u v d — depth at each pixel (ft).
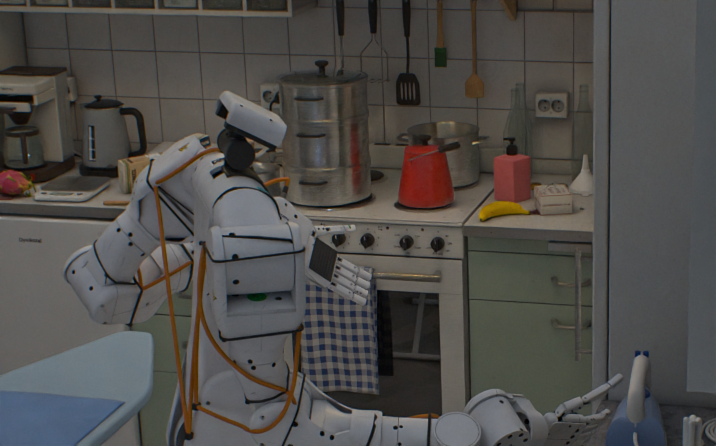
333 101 15.790
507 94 17.127
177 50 17.802
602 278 11.244
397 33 17.185
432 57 17.182
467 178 16.730
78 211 16.448
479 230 15.548
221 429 9.199
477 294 15.888
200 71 17.821
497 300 15.891
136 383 12.124
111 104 17.366
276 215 8.650
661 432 10.504
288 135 16.031
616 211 11.063
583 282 15.603
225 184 8.860
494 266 15.755
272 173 16.448
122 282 9.917
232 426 9.211
